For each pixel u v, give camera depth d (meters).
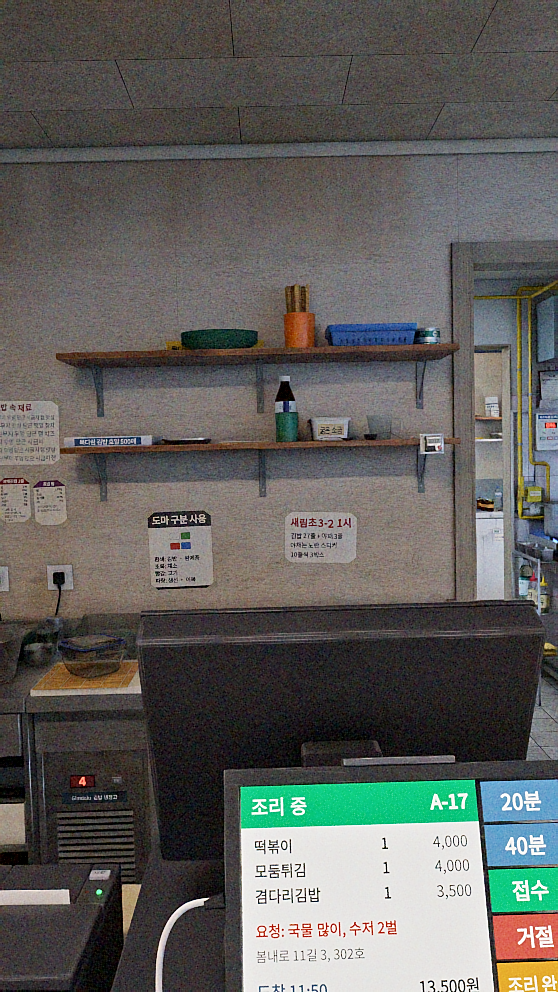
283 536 2.757
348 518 2.755
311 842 0.572
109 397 2.721
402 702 0.713
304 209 2.692
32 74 2.142
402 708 0.717
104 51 2.029
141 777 2.161
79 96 2.282
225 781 0.581
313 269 2.705
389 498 2.754
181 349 2.616
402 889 0.563
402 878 0.565
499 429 7.848
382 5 1.850
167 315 2.707
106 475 2.736
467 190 2.696
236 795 0.579
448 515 2.760
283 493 2.748
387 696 0.710
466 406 2.724
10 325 2.702
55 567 2.743
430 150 2.672
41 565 2.751
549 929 0.555
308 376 2.726
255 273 2.703
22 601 2.758
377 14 1.888
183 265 2.698
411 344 2.444
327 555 2.762
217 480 2.742
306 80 2.218
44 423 2.722
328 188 2.689
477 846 0.571
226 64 2.114
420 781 0.584
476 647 0.688
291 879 0.565
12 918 0.759
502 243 2.693
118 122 2.468
